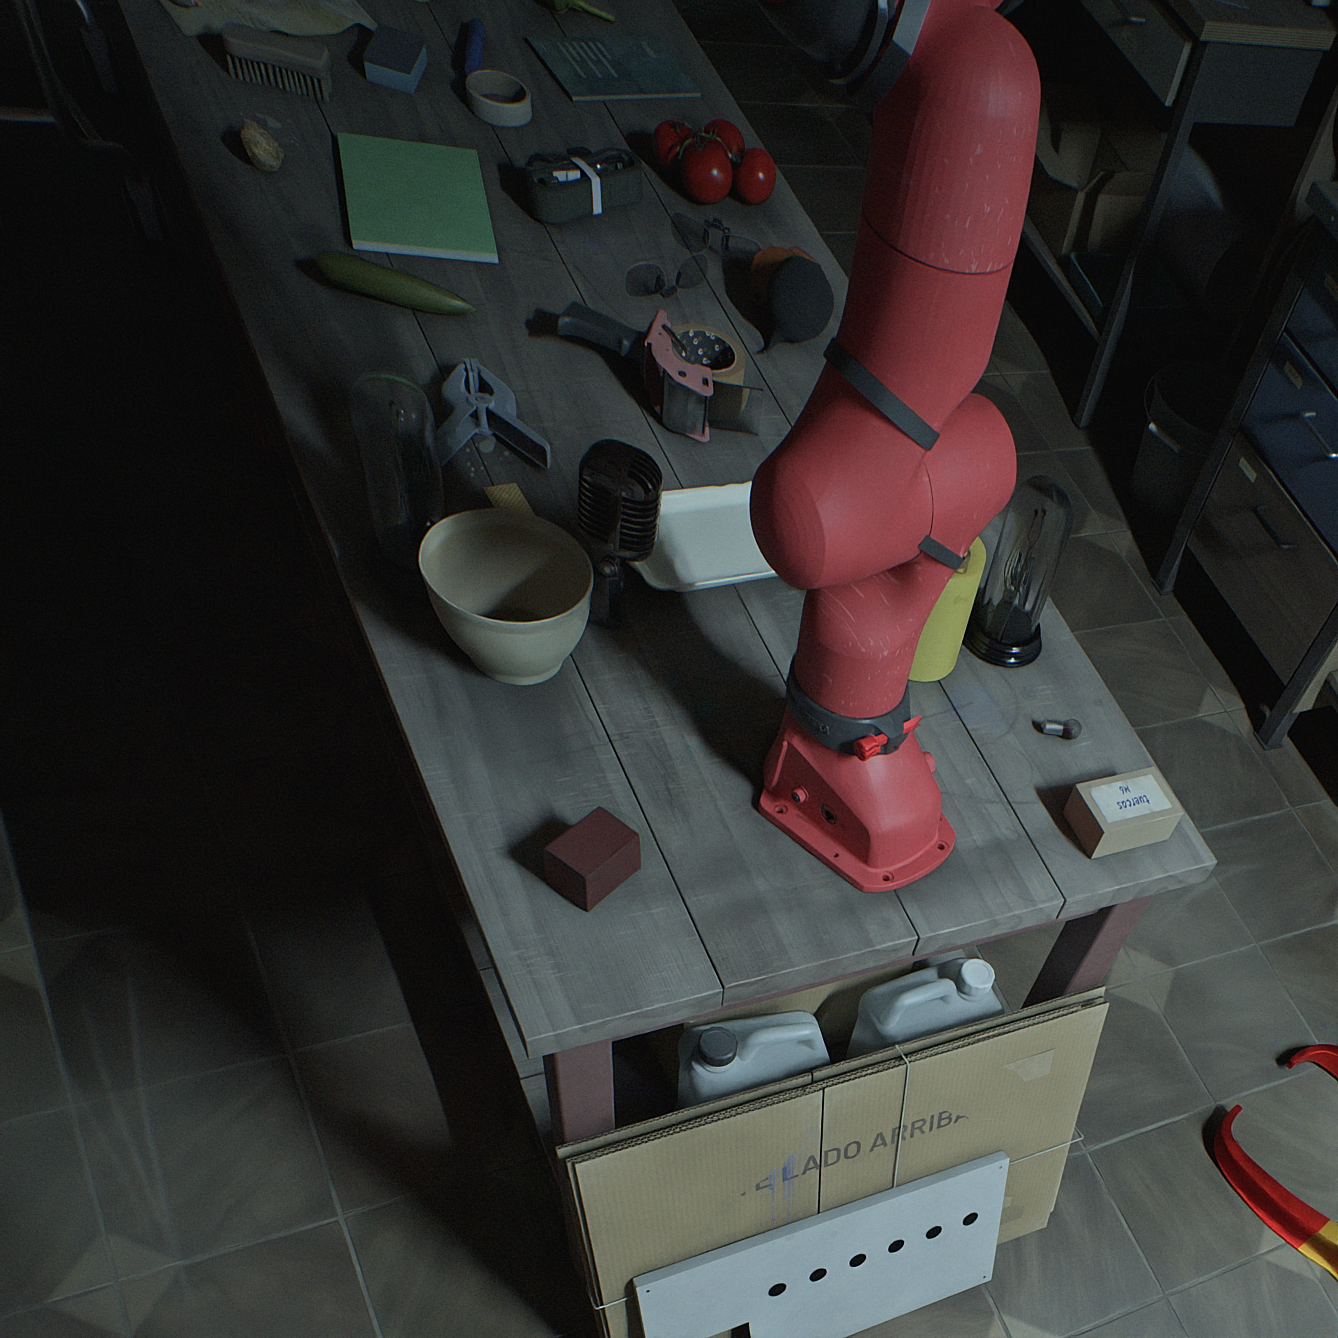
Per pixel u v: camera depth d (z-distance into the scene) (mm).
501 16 1736
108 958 1786
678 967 1126
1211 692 2644
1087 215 2789
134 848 1871
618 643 1279
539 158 1535
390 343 1391
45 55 2068
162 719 1981
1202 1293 1991
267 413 2054
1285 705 2514
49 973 1755
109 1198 1642
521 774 1177
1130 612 2694
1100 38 3219
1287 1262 2057
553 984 1087
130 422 2234
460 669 1213
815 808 1205
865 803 1166
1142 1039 2187
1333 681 2424
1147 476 2790
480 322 1444
